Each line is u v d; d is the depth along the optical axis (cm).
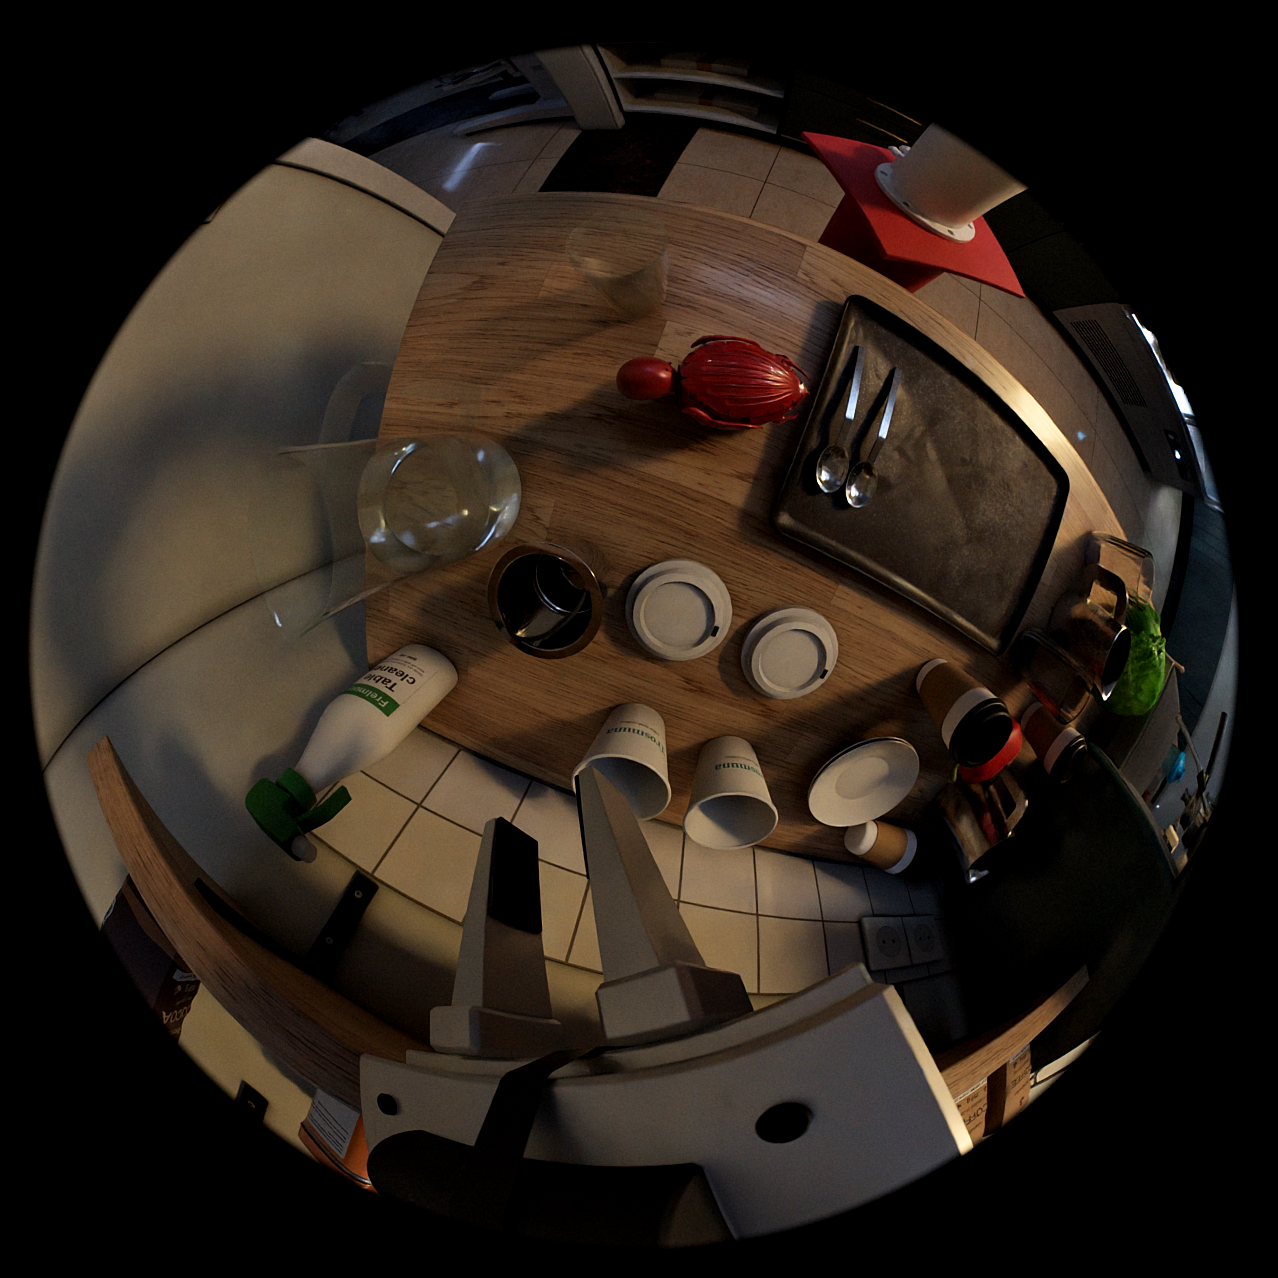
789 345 20.6
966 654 28.2
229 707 30.5
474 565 32.5
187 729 23.4
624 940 5.1
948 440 20.4
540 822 38.7
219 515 34.4
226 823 19.9
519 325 22.4
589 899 32.3
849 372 20.2
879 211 11.7
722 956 29.4
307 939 16.9
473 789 39.2
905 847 34.4
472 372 24.6
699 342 18.3
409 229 33.2
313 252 19.3
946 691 24.6
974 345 15.5
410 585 34.5
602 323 21.9
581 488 28.2
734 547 28.5
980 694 21.4
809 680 30.8
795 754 36.2
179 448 19.6
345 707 26.1
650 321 21.4
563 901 31.3
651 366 18.3
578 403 25.2
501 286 20.6
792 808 39.7
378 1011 15.1
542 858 34.8
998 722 19.6
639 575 29.9
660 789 31.9
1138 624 13.3
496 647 36.0
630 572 30.7
